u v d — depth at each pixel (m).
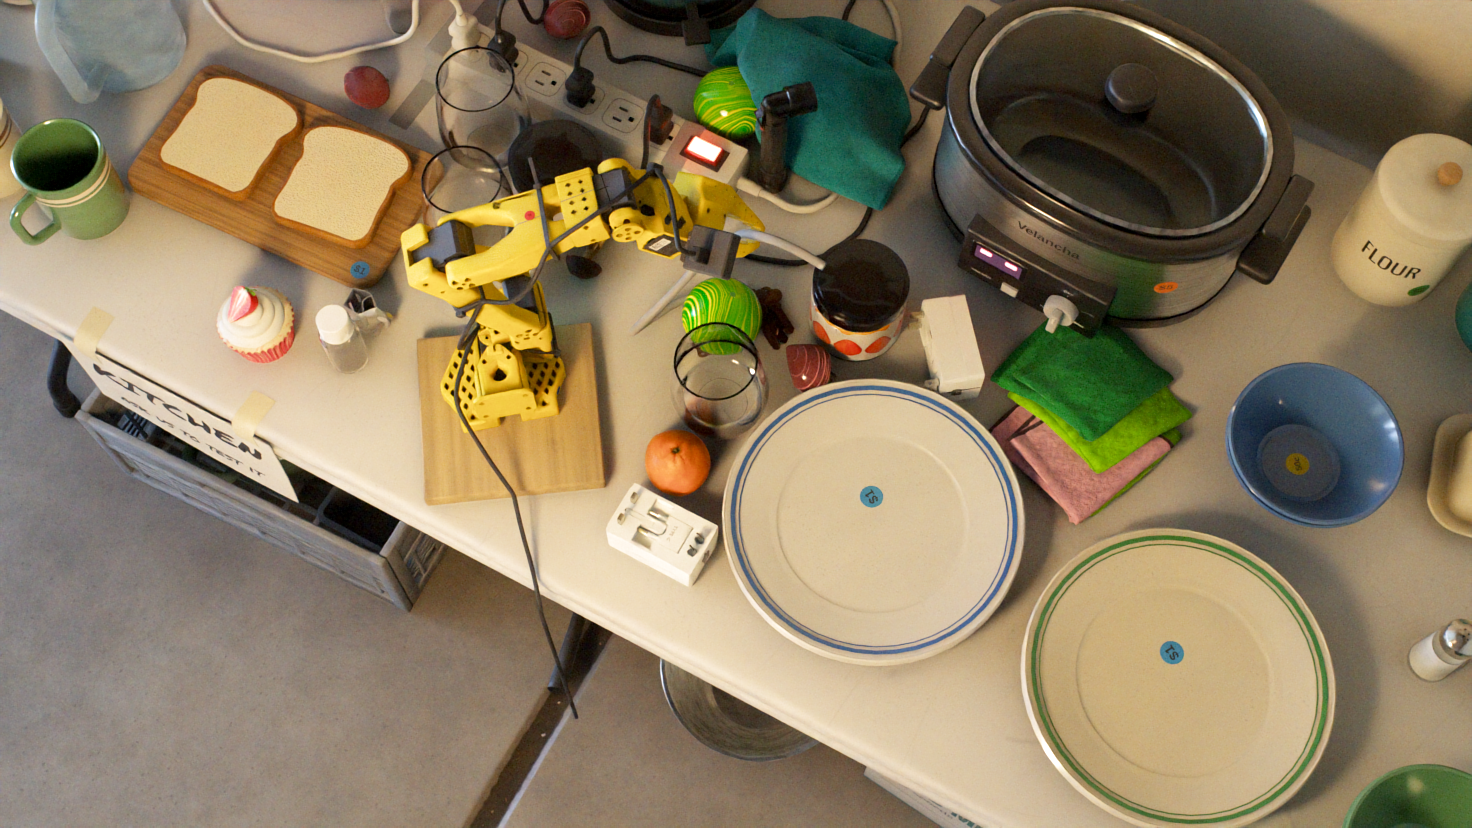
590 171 1.340
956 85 1.518
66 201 1.551
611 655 2.237
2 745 2.171
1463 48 1.579
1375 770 1.458
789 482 1.530
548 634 1.563
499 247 1.336
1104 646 1.478
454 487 1.519
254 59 1.711
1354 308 1.631
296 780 2.163
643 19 1.716
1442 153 1.532
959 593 1.487
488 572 2.277
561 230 1.332
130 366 1.584
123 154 1.664
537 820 2.151
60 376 2.260
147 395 1.627
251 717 2.193
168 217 1.638
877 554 1.506
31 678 2.206
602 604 1.499
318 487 2.310
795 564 1.500
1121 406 1.547
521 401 1.481
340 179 1.623
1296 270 1.646
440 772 2.172
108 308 1.599
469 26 1.653
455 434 1.539
